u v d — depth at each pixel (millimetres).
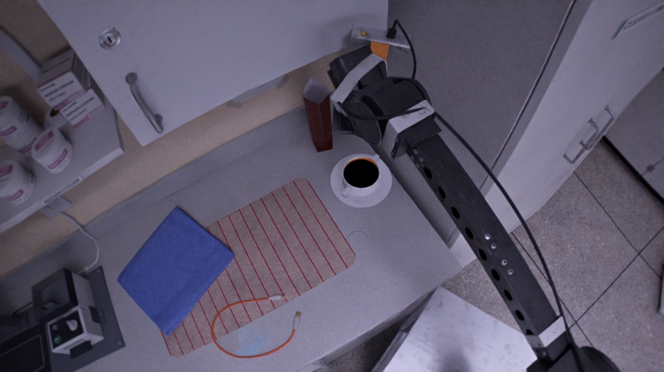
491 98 518
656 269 1624
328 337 810
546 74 396
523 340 820
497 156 576
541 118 485
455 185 380
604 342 1477
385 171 992
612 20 349
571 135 741
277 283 876
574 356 302
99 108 572
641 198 1844
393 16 639
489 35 451
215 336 817
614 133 1900
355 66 458
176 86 479
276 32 501
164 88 469
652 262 1645
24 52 483
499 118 524
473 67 520
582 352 302
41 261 876
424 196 926
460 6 469
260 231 945
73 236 893
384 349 1599
